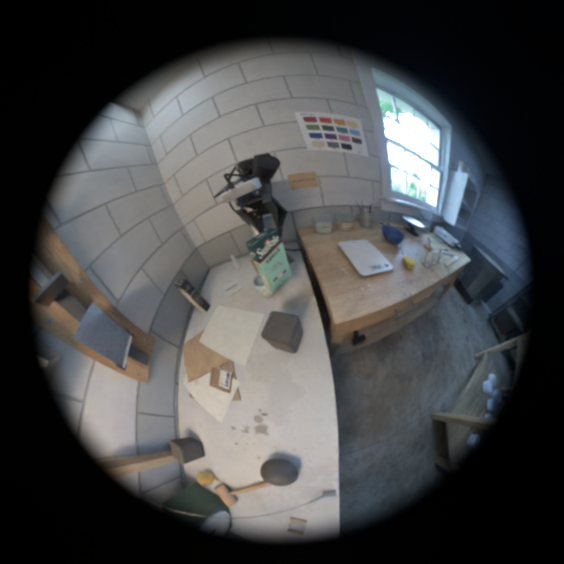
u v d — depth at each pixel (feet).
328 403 0.731
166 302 1.427
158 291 1.278
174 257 1.704
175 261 1.733
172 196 1.293
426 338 1.890
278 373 1.069
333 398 0.753
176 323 1.557
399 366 1.990
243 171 0.708
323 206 2.003
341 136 0.679
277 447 0.442
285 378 1.019
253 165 0.638
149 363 0.695
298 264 2.074
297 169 1.424
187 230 2.034
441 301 2.097
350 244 1.502
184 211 1.677
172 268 1.649
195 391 0.953
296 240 2.591
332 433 0.468
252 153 1.107
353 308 0.987
